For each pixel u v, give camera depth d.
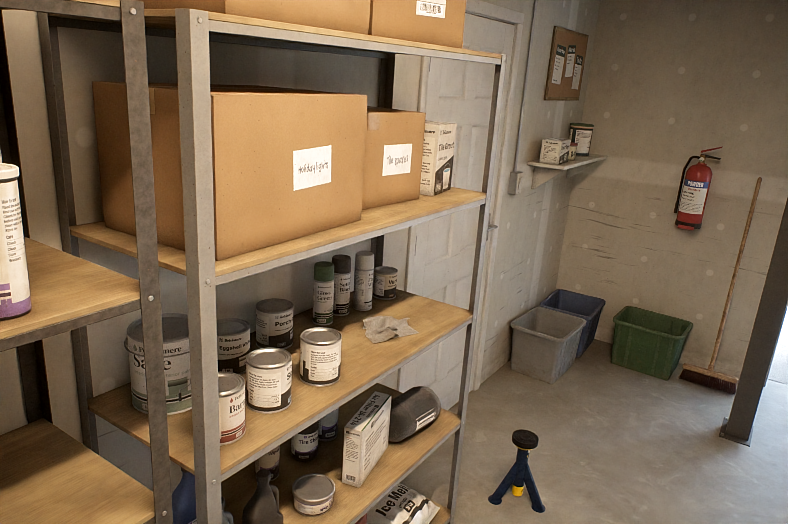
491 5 2.673
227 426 1.306
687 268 3.950
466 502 2.622
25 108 1.206
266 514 1.542
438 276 2.867
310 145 1.312
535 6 3.060
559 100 3.684
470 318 2.124
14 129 1.163
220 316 1.766
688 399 3.630
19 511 1.088
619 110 3.974
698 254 3.894
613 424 3.306
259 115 1.165
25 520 1.068
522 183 3.485
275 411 1.449
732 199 3.718
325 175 1.378
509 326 3.841
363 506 1.784
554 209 4.064
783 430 3.361
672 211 3.926
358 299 2.091
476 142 2.893
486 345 3.583
